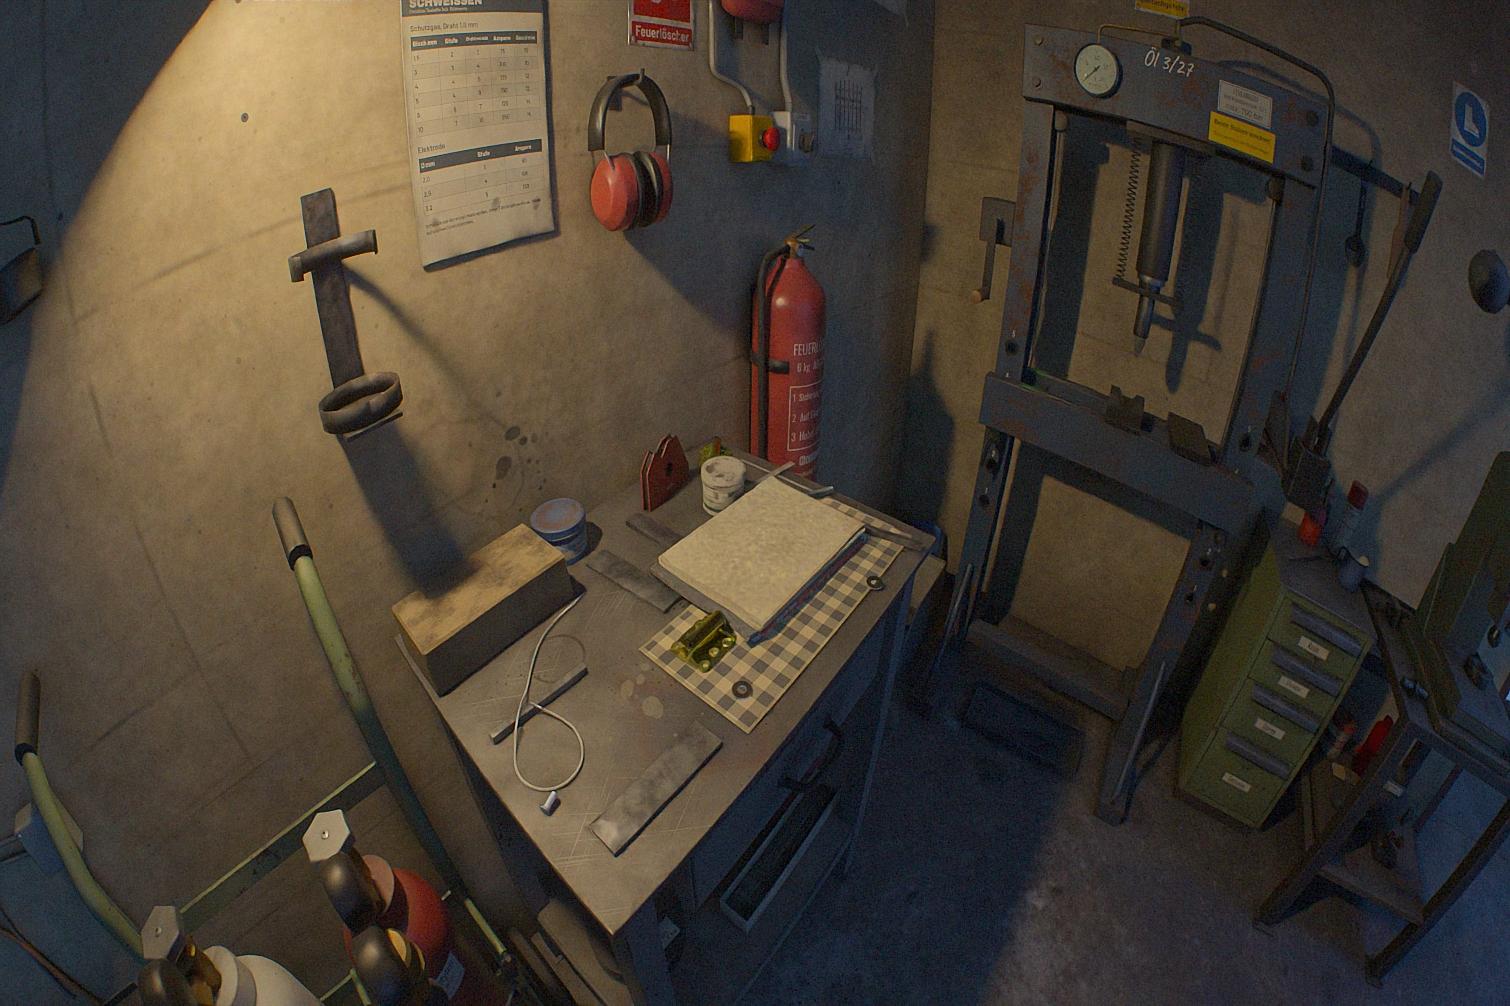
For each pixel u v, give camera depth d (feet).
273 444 1.704
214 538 1.570
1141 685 4.555
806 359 3.607
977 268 5.562
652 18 2.421
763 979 3.685
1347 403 3.187
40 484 0.910
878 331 5.556
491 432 2.540
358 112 1.568
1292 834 3.732
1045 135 3.600
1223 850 3.872
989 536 5.581
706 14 2.672
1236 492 3.342
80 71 0.648
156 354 1.225
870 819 4.729
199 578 1.541
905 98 4.684
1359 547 3.383
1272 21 2.496
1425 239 2.069
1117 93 2.983
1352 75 2.110
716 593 2.454
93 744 1.177
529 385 2.637
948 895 4.111
